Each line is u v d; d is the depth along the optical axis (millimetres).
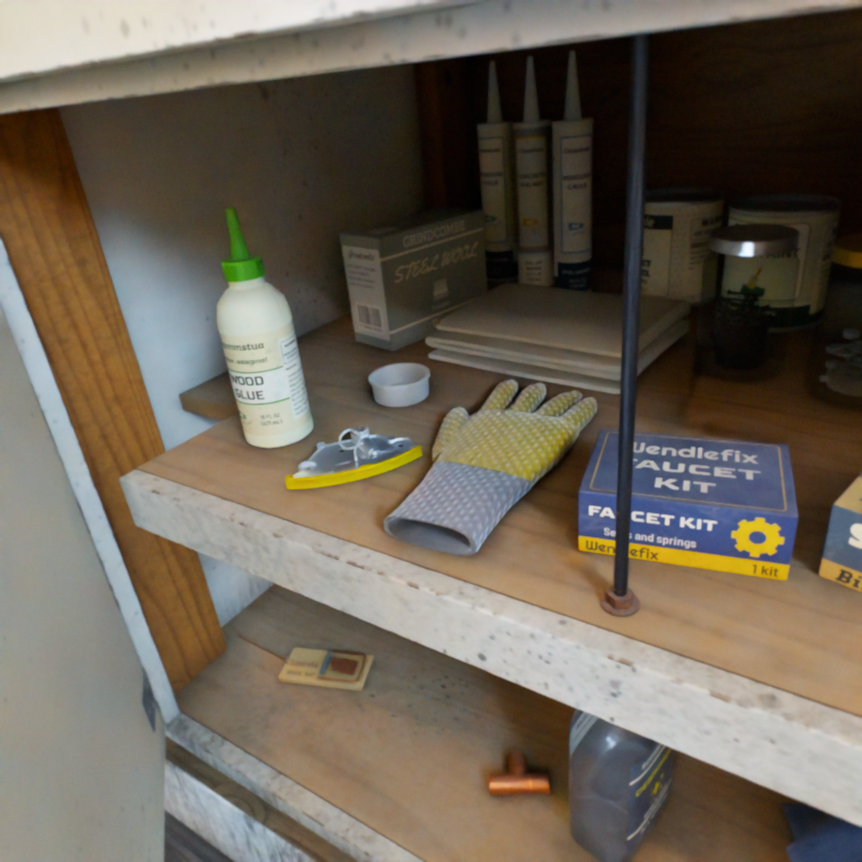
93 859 432
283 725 710
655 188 944
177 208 695
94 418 620
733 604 380
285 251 828
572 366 654
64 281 576
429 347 793
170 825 773
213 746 695
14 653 386
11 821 336
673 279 818
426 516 446
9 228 533
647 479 419
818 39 779
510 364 710
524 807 606
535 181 900
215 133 716
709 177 901
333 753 674
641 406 607
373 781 643
